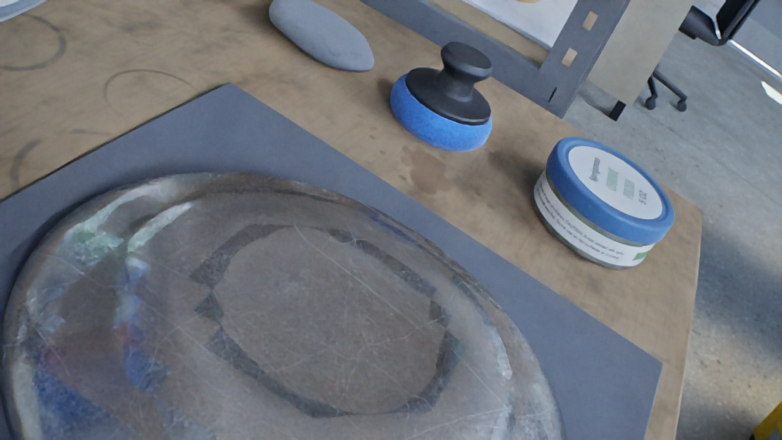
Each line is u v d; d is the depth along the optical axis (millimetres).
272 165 454
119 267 306
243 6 606
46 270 306
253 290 315
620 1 639
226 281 313
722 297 2517
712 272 2621
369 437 281
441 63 668
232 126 468
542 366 399
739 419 2033
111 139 420
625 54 3147
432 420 298
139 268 304
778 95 5148
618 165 558
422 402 301
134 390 267
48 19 485
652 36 3070
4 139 383
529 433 336
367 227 379
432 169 529
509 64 705
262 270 326
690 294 544
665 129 3490
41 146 392
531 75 701
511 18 755
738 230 2994
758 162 3764
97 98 442
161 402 263
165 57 505
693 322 2319
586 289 494
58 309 289
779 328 2530
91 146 408
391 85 599
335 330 316
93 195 375
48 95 426
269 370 286
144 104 456
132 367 270
